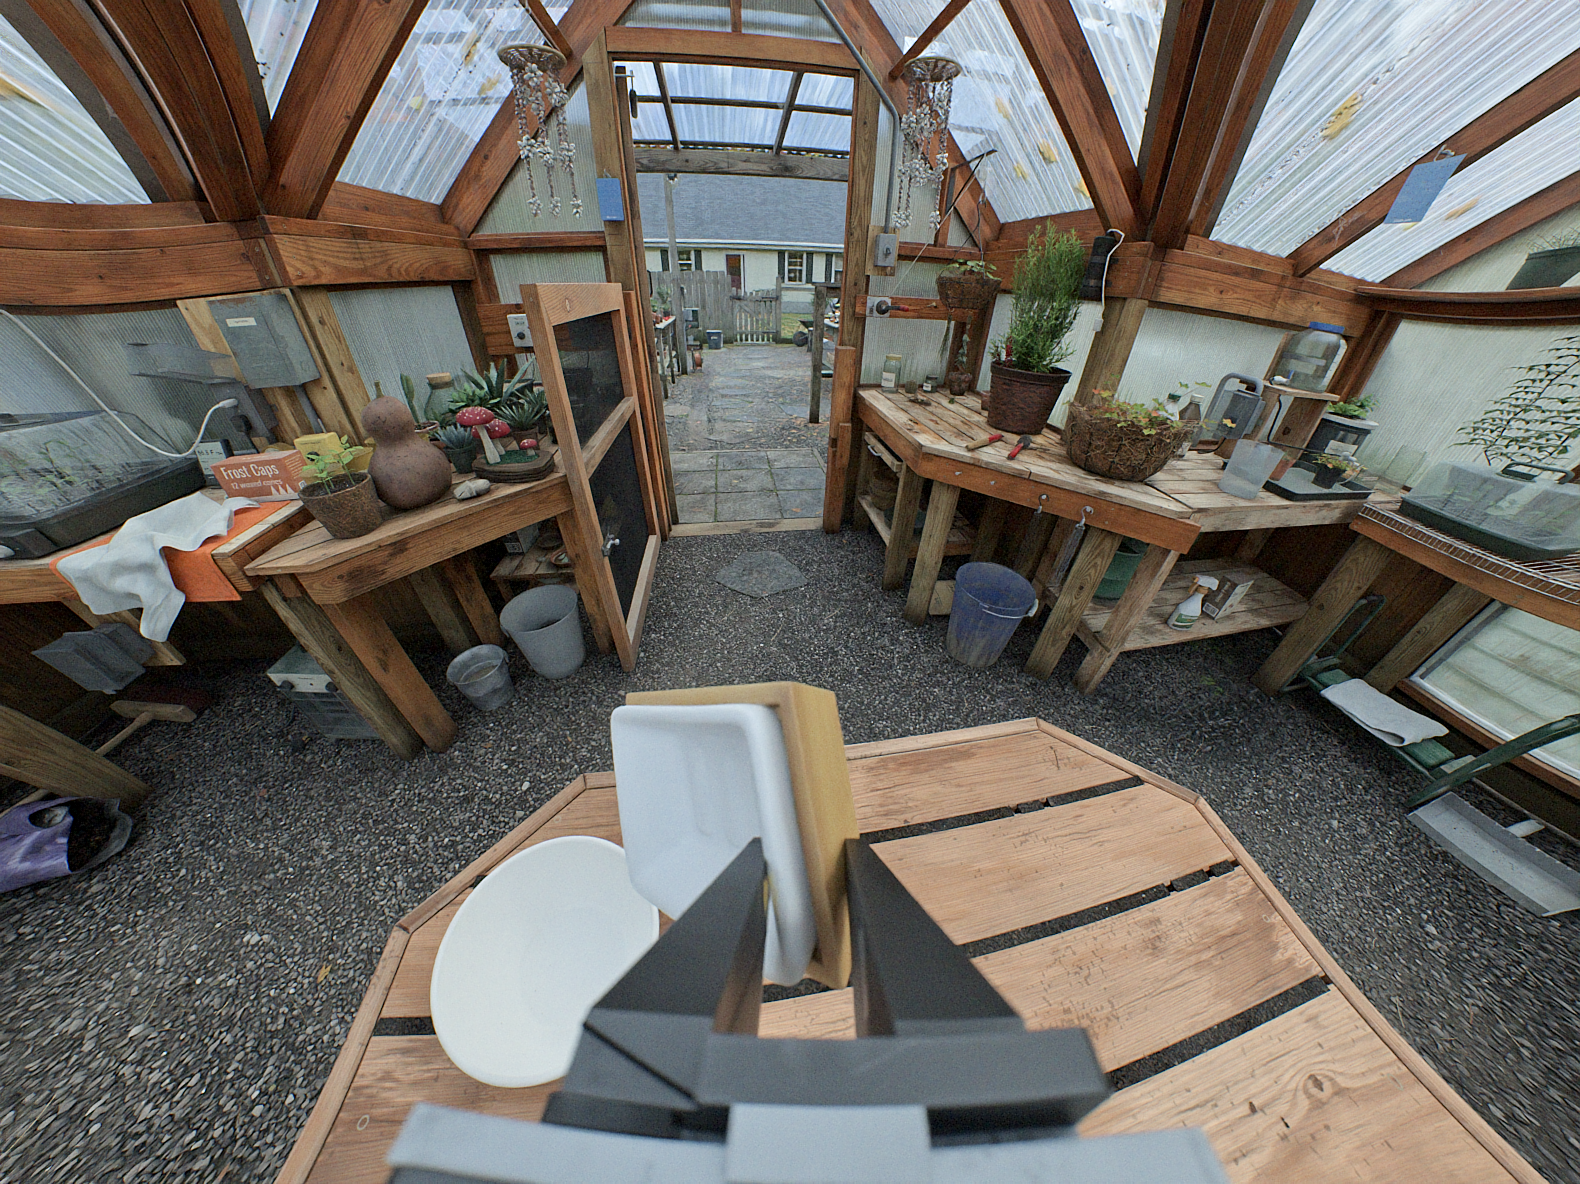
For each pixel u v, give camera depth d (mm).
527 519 1107
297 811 1021
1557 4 648
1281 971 259
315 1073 626
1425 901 840
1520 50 684
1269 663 1429
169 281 792
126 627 891
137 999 678
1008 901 319
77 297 771
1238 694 1452
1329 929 814
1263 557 1817
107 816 901
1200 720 1358
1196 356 1352
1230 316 1265
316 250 875
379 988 252
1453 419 1124
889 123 1533
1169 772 1200
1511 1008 696
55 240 719
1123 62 849
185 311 820
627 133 1468
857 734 1336
